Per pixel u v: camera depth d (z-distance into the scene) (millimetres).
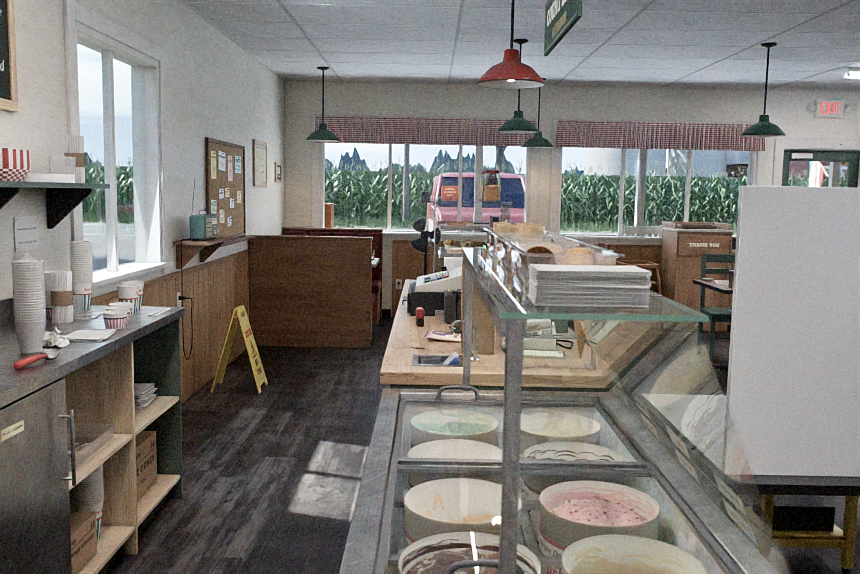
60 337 2788
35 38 3374
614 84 8953
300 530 3464
